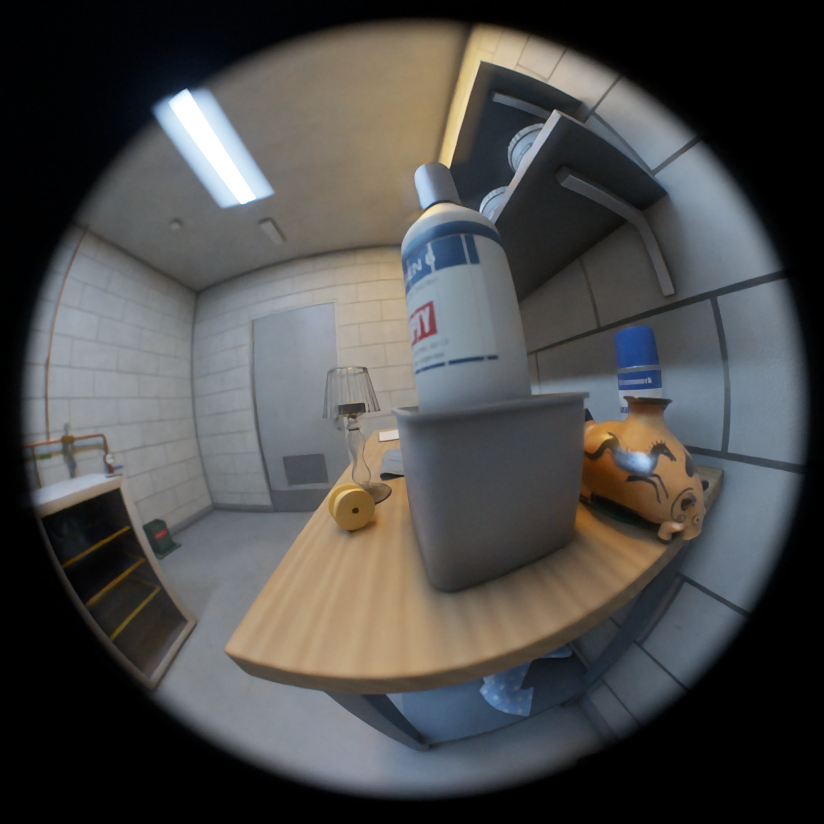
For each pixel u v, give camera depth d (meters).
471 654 0.063
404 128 0.581
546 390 0.513
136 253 0.575
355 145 0.661
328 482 1.779
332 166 0.783
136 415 0.879
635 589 0.070
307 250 1.581
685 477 0.076
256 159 0.534
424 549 0.124
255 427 1.690
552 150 0.102
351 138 0.605
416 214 1.363
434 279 0.130
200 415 1.605
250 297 1.621
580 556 0.110
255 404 1.684
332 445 1.779
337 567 0.140
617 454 0.127
